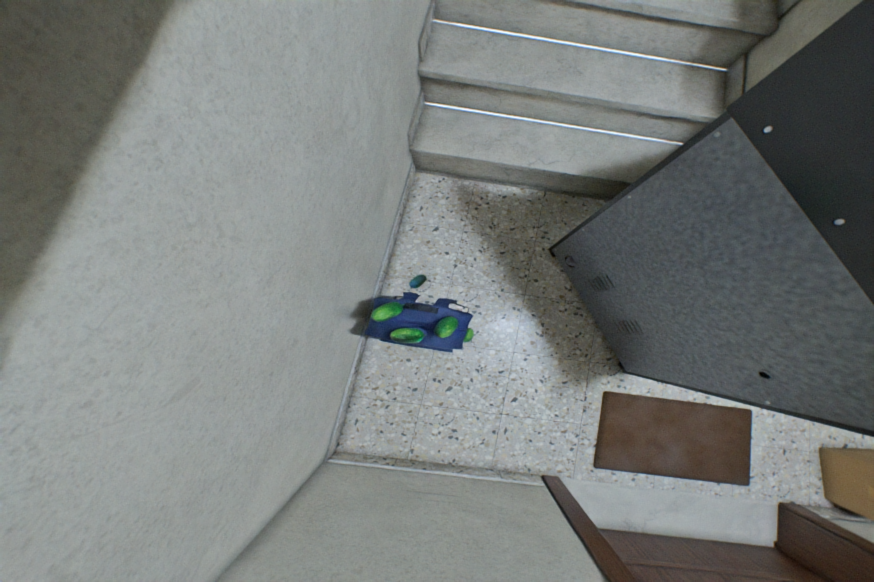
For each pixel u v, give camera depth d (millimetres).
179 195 321
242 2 340
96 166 247
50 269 234
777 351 586
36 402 244
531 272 1309
